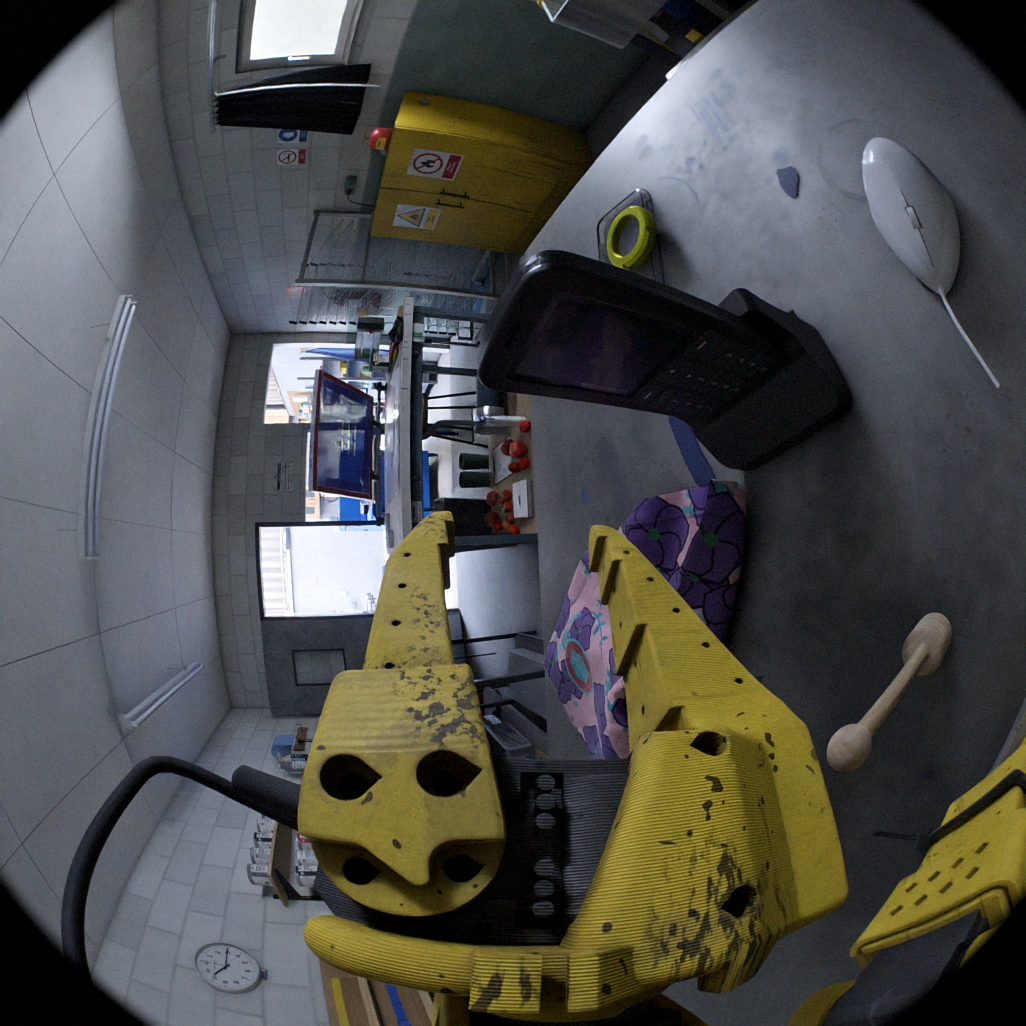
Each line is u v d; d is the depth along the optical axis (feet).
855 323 0.456
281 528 21.210
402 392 5.751
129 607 5.372
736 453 0.652
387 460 7.469
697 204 0.722
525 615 9.002
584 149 5.782
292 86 3.394
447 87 4.608
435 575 0.266
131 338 5.079
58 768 1.832
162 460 7.375
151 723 5.142
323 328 13.068
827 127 0.355
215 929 2.022
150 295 5.417
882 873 0.260
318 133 5.073
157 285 5.602
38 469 2.714
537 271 0.350
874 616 0.448
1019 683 0.176
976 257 0.211
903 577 0.406
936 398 0.344
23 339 1.909
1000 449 0.249
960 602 0.307
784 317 0.474
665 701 0.186
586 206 1.142
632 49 3.624
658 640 0.225
